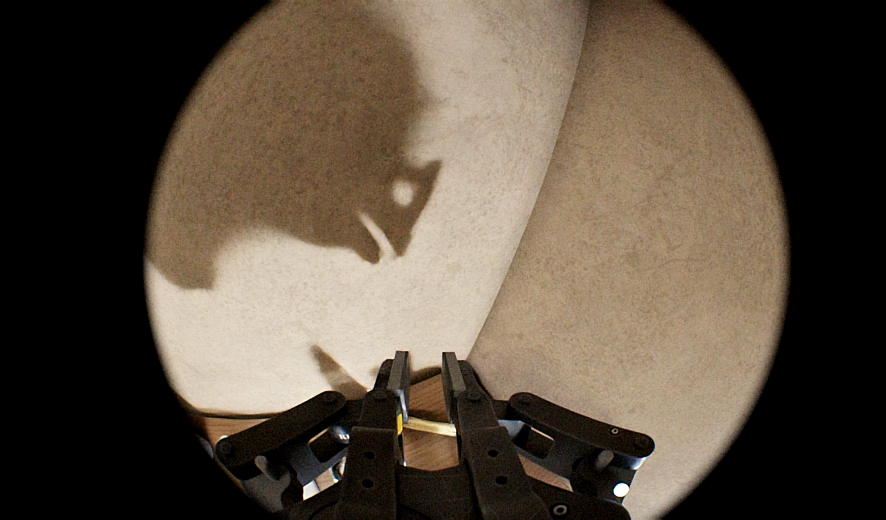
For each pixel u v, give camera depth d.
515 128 0.164
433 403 0.341
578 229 0.205
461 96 0.121
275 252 0.106
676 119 0.081
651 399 0.127
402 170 0.136
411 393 0.348
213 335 0.076
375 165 0.122
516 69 0.122
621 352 0.170
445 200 0.174
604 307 0.188
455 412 0.065
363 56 0.069
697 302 0.097
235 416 0.114
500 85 0.128
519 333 0.306
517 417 0.056
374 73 0.081
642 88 0.095
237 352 0.105
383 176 0.131
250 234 0.086
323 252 0.134
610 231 0.174
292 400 0.201
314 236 0.123
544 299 0.259
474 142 0.153
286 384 0.176
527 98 0.147
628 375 0.159
